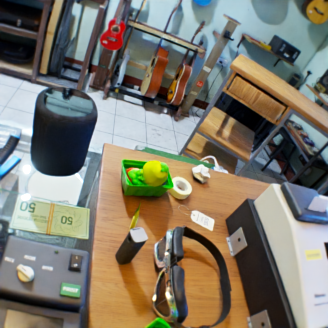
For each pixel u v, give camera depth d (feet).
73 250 1.088
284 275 1.385
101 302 1.235
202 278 1.587
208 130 6.056
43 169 1.597
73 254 1.049
